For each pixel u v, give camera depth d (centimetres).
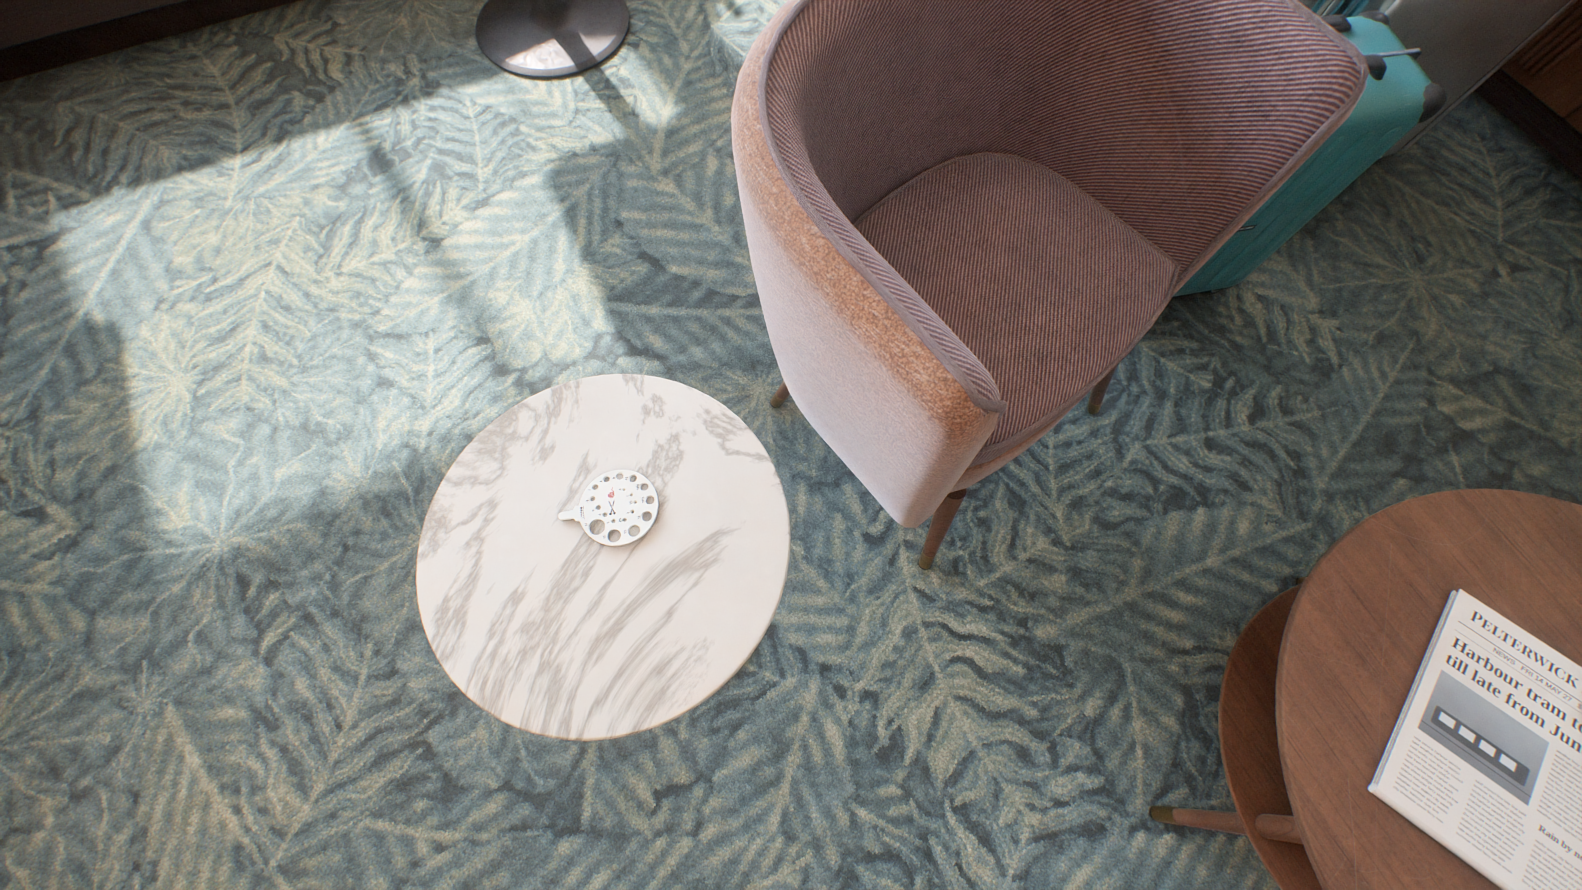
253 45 168.0
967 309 90.6
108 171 151.9
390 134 158.0
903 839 105.2
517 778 107.2
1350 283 148.0
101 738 108.0
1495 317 145.4
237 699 110.7
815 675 114.2
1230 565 123.1
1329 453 132.2
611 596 65.7
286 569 118.9
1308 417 135.1
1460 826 68.6
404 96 162.6
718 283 144.1
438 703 111.2
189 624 115.0
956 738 111.0
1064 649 116.8
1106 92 89.9
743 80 65.6
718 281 144.3
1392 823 69.5
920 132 94.8
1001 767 109.5
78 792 105.1
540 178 154.0
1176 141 87.1
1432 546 81.0
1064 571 122.0
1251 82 77.0
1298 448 132.4
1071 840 105.7
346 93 162.6
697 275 144.8
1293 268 149.2
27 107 158.5
